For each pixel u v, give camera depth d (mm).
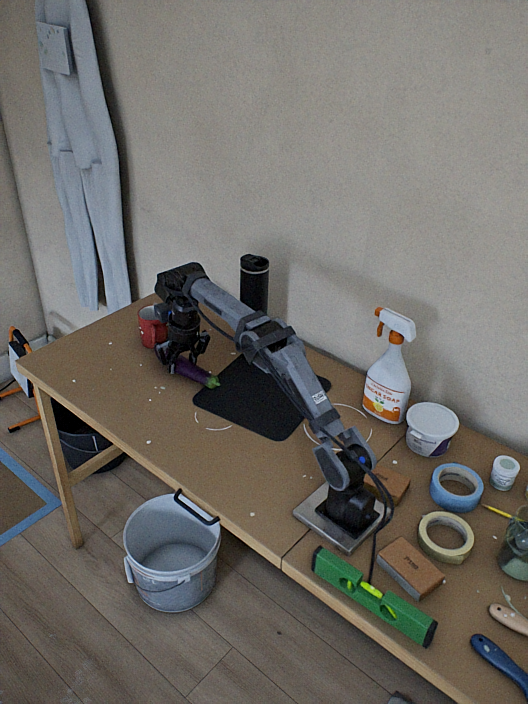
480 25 1076
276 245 1630
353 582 1054
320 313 1632
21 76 2071
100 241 2061
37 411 2577
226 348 1670
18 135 2248
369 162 1339
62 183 2038
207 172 1683
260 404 1483
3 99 2209
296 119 1416
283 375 1160
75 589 1922
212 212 1739
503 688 961
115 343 1675
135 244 2057
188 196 1777
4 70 2124
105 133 1797
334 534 1168
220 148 1612
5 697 1659
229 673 1725
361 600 1063
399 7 1154
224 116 1555
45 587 1925
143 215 1958
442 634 1030
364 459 1128
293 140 1447
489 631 1036
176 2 1499
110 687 1687
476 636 1011
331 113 1348
